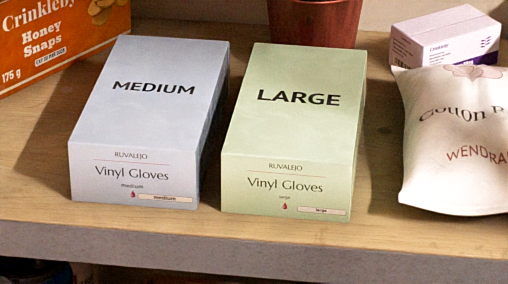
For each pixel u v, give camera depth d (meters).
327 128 1.181
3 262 1.383
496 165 1.157
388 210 1.176
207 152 1.225
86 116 1.200
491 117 1.191
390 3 1.501
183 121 1.192
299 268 1.142
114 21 1.458
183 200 1.171
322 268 1.138
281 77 1.269
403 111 1.338
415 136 1.197
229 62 1.435
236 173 1.151
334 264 1.134
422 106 1.233
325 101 1.226
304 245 1.130
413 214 1.170
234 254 1.144
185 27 1.514
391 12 1.506
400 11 1.504
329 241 1.132
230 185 1.157
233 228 1.150
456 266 1.118
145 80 1.263
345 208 1.150
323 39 1.362
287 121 1.193
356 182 1.217
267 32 1.502
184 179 1.160
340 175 1.135
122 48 1.324
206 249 1.146
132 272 1.732
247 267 1.149
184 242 1.145
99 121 1.191
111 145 1.155
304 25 1.353
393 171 1.235
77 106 1.345
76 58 1.428
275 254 1.138
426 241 1.133
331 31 1.358
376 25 1.517
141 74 1.274
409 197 1.146
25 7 1.343
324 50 1.322
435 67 1.297
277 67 1.288
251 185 1.154
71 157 1.166
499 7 1.485
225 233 1.143
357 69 1.285
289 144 1.156
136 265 1.164
